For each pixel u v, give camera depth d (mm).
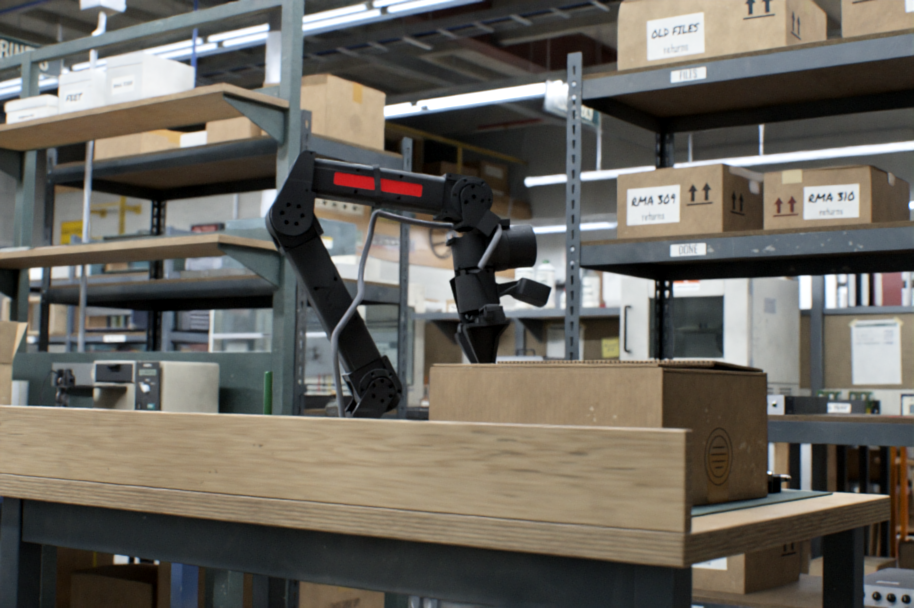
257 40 7332
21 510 1703
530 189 12910
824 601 1544
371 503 1323
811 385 5401
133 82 3551
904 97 3270
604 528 1164
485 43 8994
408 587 1318
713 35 3135
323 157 4160
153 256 3675
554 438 1201
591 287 5854
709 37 3140
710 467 1398
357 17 6805
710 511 1303
